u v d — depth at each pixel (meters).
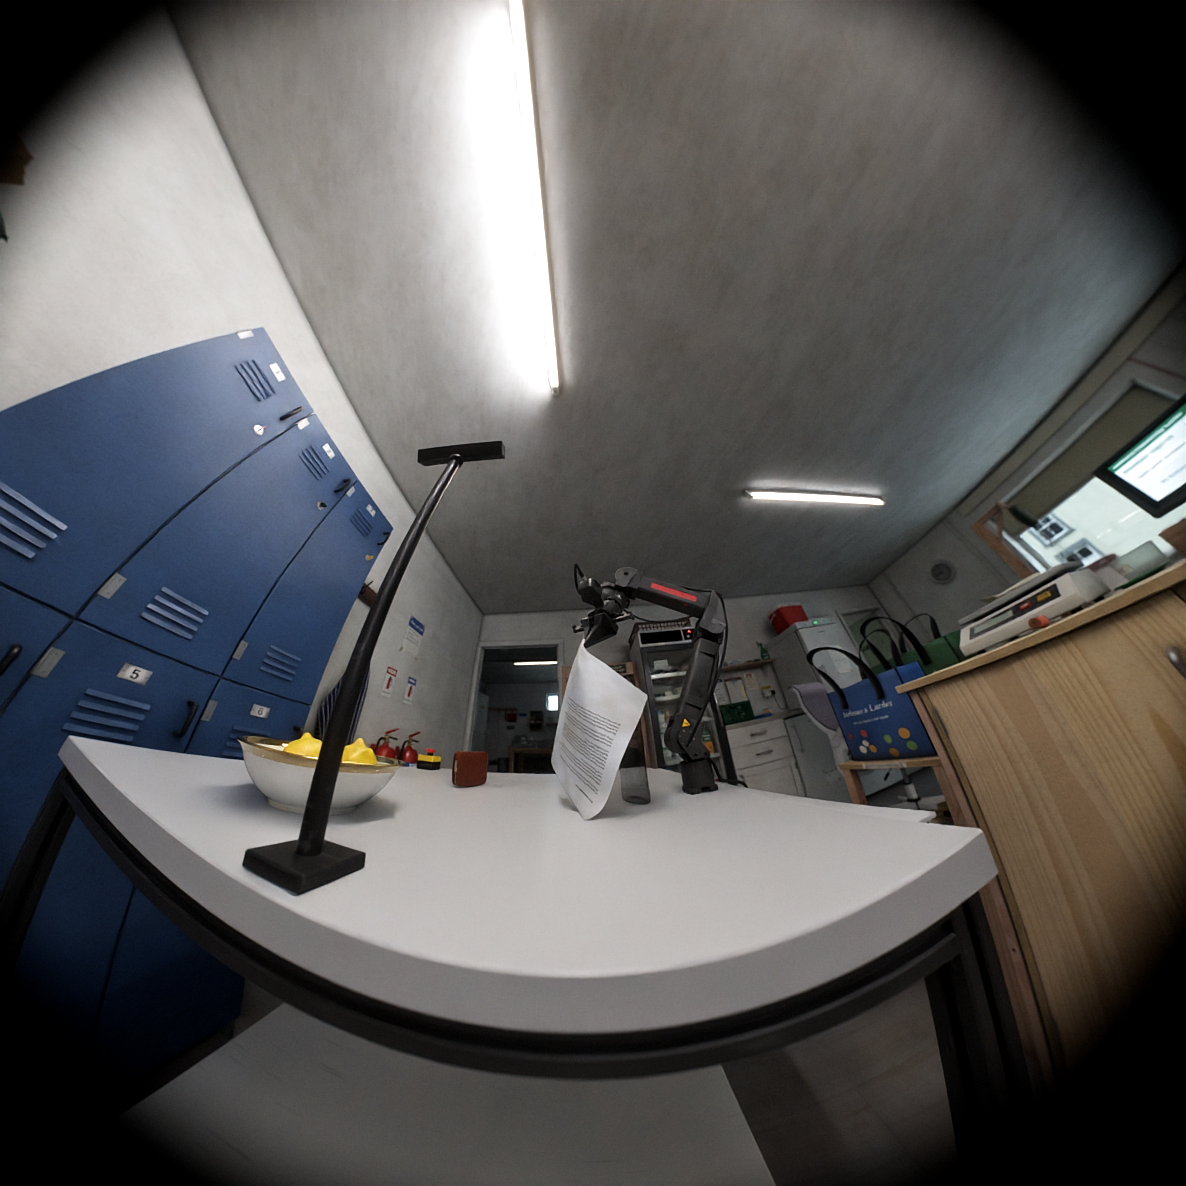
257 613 0.483
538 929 0.086
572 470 1.694
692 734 0.402
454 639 2.474
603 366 1.157
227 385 0.350
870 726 0.507
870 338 0.829
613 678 0.465
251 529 0.470
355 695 0.175
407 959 0.058
